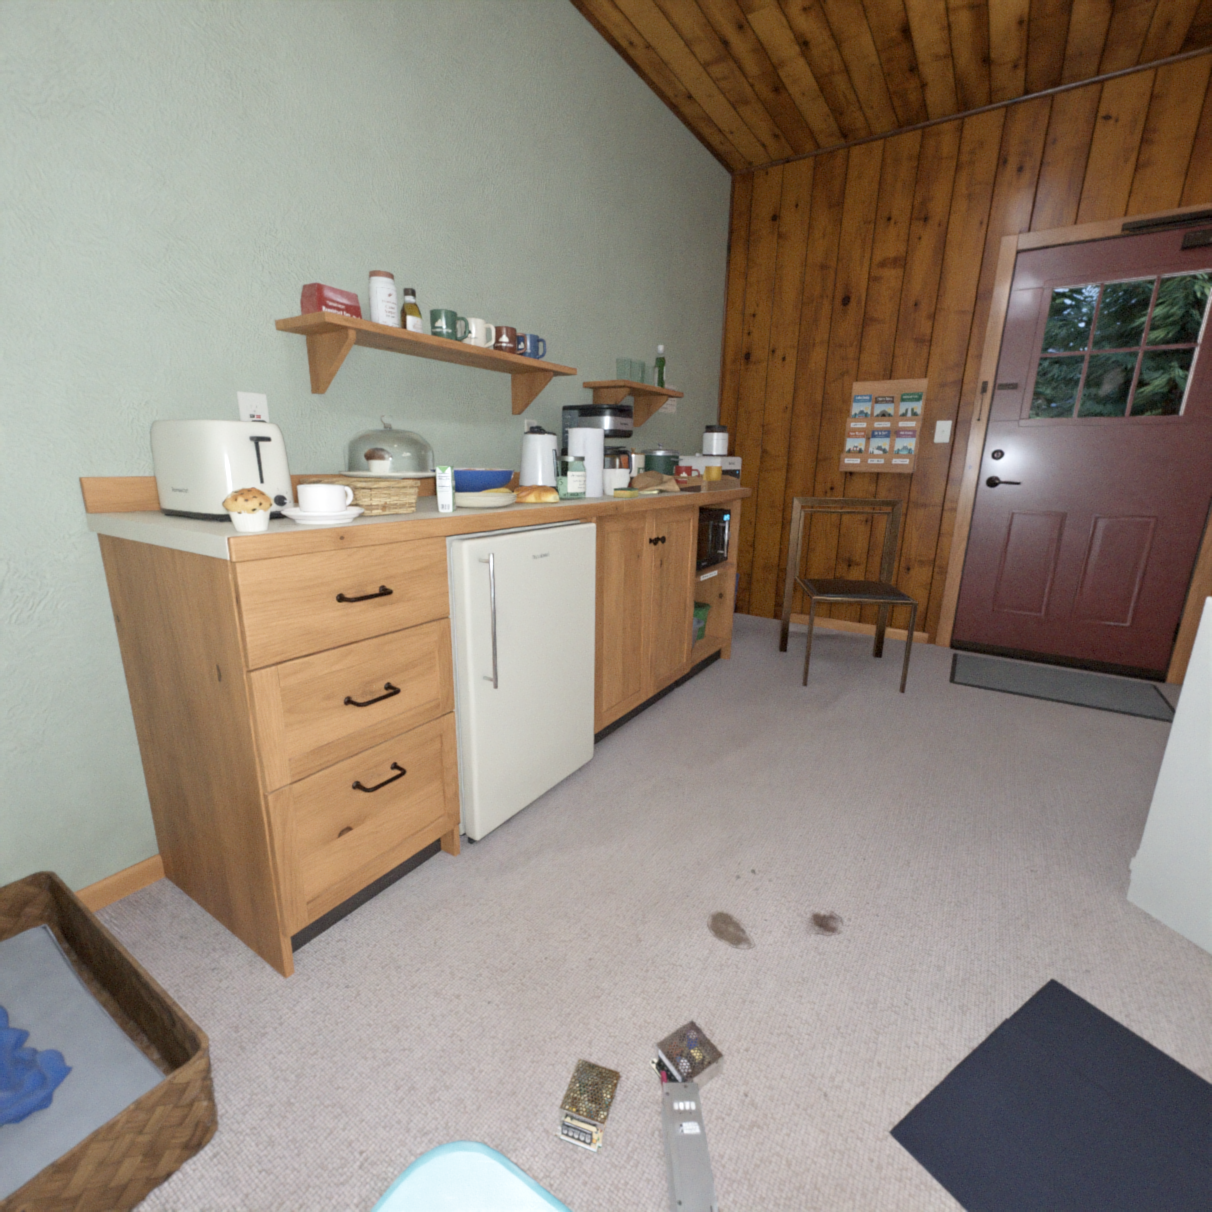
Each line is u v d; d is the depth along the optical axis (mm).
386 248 1752
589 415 2316
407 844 1394
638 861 1563
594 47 2385
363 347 1735
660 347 2906
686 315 3347
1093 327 2845
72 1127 849
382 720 1290
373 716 1270
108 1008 1134
